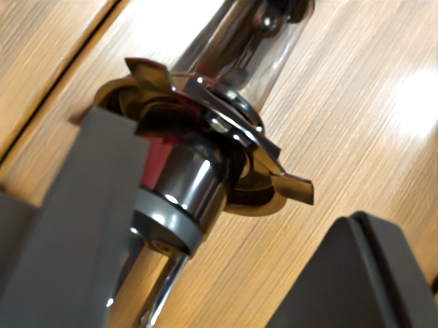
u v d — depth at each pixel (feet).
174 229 0.297
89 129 0.166
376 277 0.171
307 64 0.455
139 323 0.314
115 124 0.176
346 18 0.462
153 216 0.293
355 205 0.482
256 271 0.460
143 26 0.413
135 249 0.347
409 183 0.498
